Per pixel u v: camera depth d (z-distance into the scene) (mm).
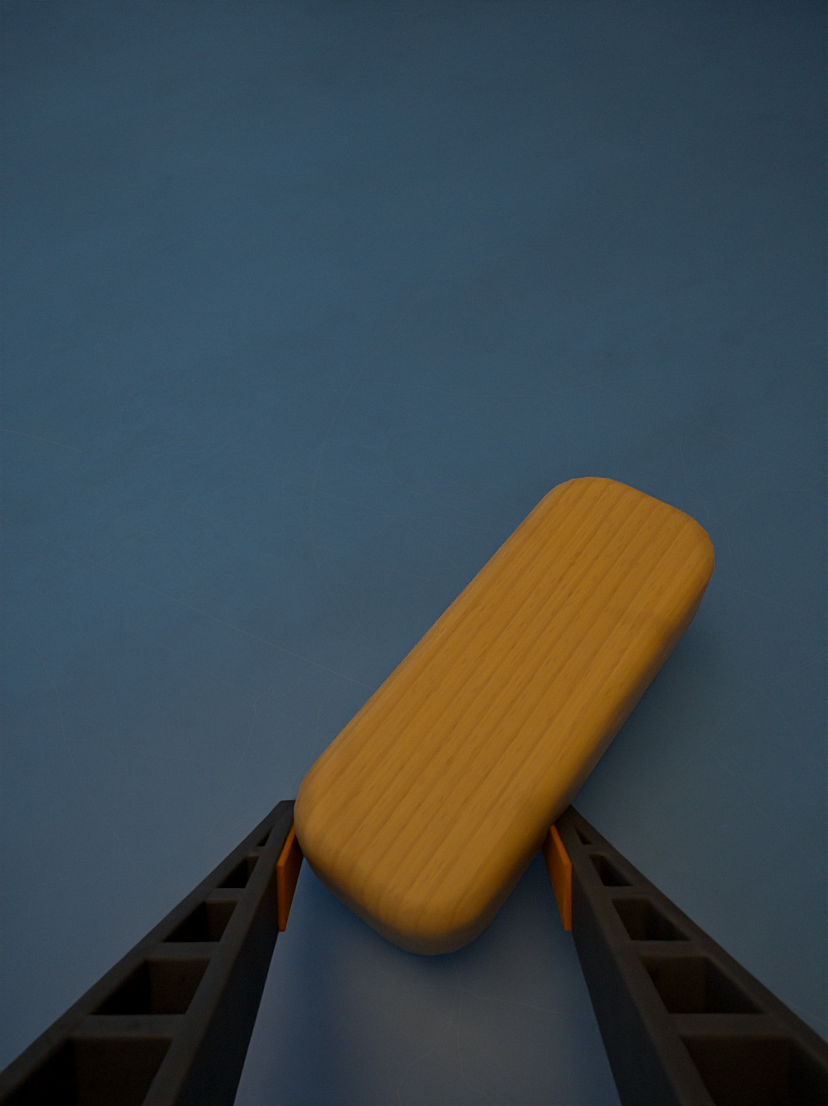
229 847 159
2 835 164
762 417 217
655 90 325
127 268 277
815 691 170
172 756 171
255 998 105
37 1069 76
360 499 210
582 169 295
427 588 192
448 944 124
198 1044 79
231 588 196
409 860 122
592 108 320
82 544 207
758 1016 82
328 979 144
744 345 234
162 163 317
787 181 281
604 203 281
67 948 150
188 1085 75
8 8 420
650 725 168
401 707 136
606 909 105
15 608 197
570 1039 137
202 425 230
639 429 218
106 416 235
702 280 253
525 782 127
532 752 130
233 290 266
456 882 119
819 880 149
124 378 244
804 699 169
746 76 326
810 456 208
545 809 126
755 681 172
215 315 259
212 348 249
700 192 281
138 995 93
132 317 261
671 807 158
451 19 377
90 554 205
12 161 326
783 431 214
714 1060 80
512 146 307
